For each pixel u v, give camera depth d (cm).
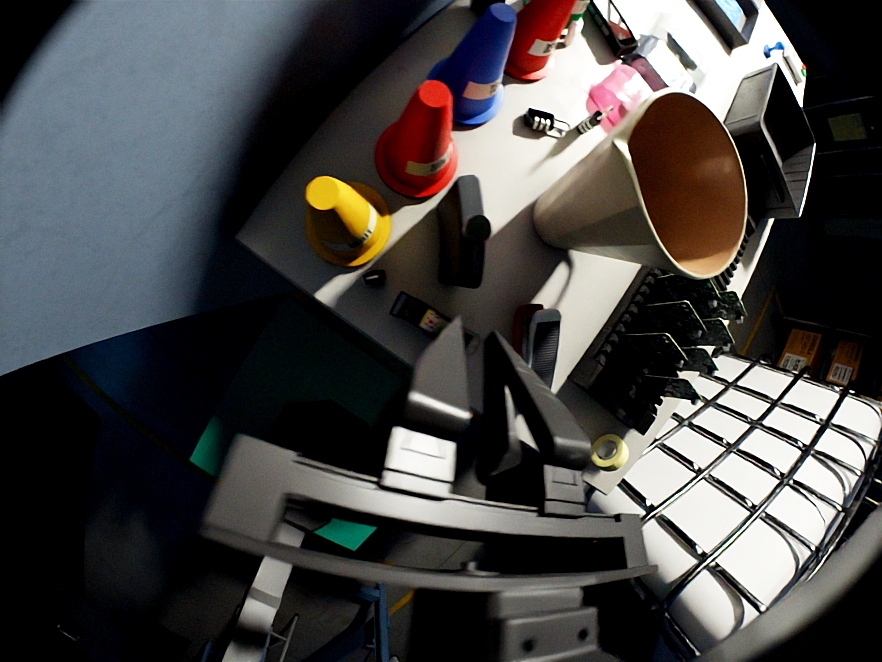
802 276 173.8
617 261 36.9
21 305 8.8
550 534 8.2
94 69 6.1
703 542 55.2
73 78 5.4
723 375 105.0
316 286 31.0
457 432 8.4
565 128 31.9
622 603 73.6
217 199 24.2
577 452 9.7
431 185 30.0
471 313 34.7
